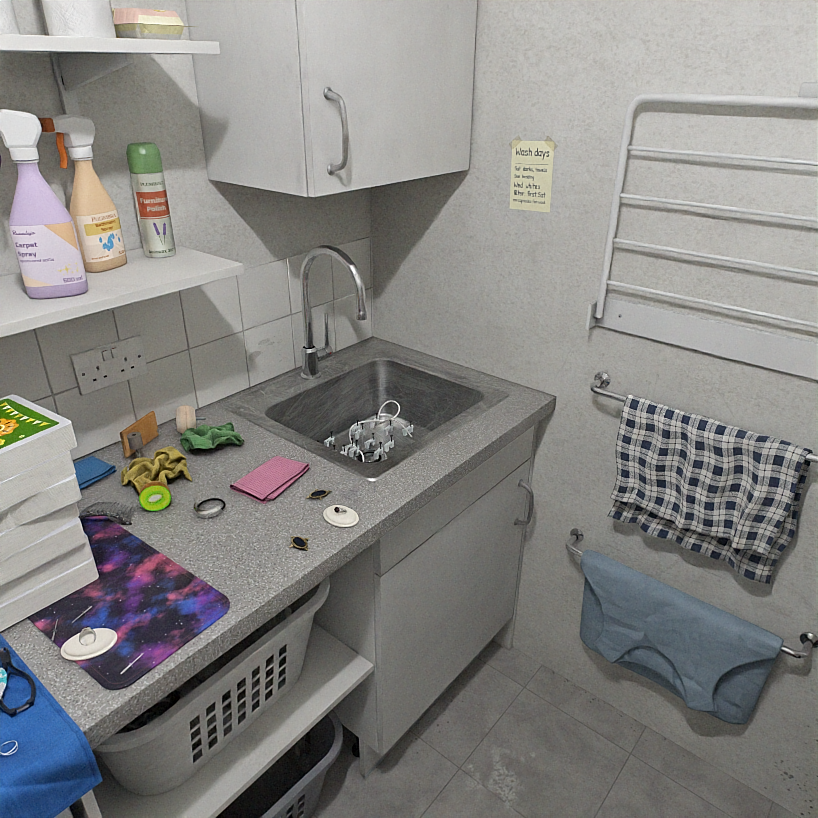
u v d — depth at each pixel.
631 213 1.351
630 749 1.772
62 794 0.791
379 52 1.218
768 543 1.327
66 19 0.899
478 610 1.769
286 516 1.189
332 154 1.206
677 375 1.412
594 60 1.290
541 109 1.394
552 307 1.549
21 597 0.948
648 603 1.559
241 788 1.205
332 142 1.197
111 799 1.180
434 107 1.383
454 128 1.455
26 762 0.765
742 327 1.281
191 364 1.500
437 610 1.571
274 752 1.263
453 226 1.648
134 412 1.424
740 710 1.555
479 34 1.423
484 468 1.532
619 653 1.669
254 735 1.295
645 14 1.205
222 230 1.458
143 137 1.259
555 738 1.799
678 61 1.198
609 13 1.243
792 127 1.123
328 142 1.190
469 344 1.752
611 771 1.716
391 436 1.715
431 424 1.795
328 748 1.581
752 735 1.620
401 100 1.301
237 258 1.512
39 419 0.934
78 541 0.985
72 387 1.297
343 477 1.302
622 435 1.451
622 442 1.456
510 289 1.607
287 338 1.703
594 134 1.342
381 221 1.795
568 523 1.754
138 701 0.860
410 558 1.390
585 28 1.280
